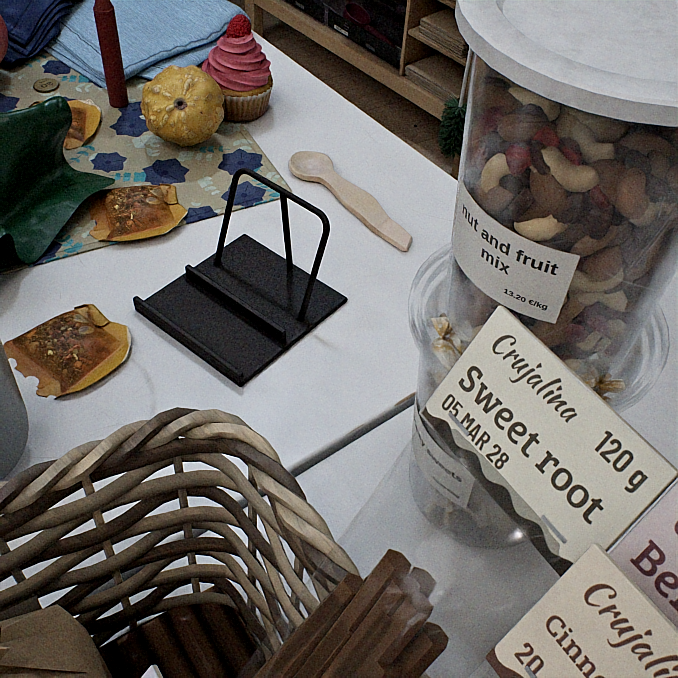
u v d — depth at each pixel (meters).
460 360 0.241
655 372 0.539
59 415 0.493
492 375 0.233
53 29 0.765
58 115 0.599
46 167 0.634
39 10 0.763
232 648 0.397
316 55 2.445
